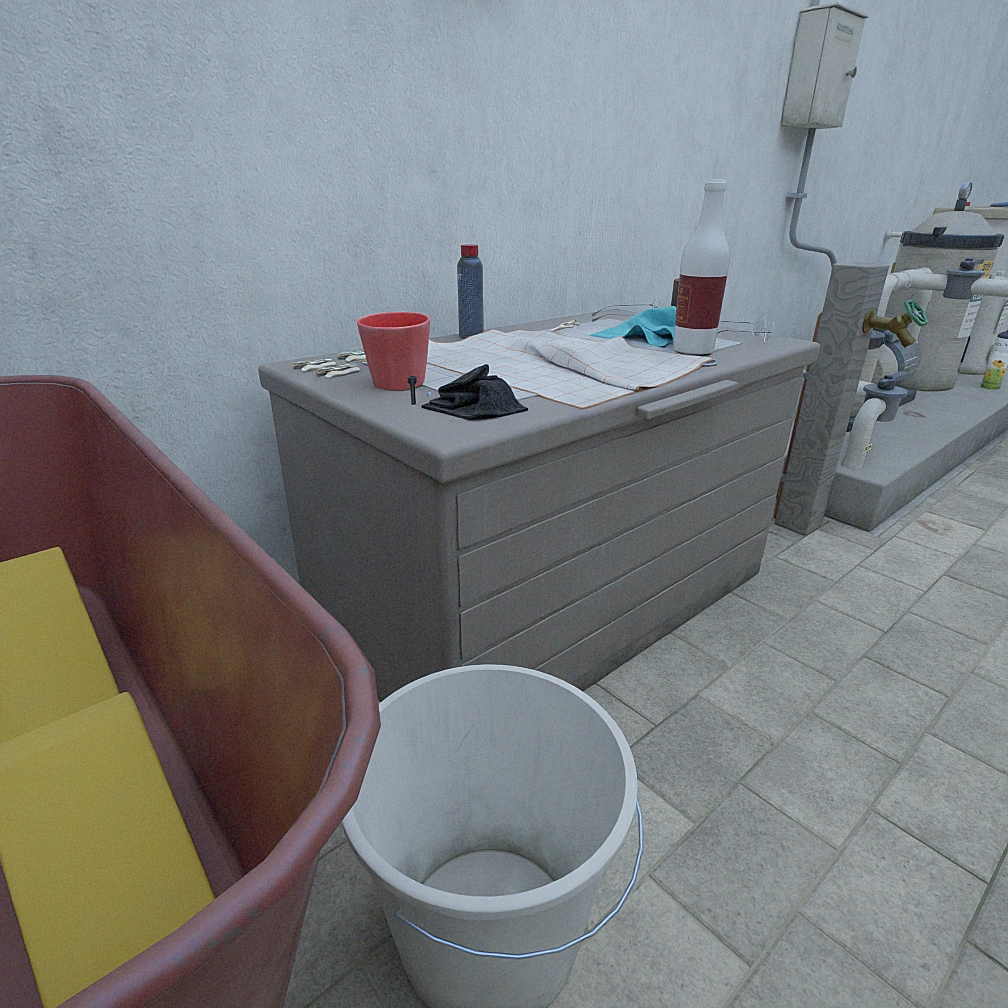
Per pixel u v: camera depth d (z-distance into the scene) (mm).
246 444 1189
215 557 408
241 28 963
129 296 986
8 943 393
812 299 2487
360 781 231
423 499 793
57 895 364
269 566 354
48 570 604
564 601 997
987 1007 706
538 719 776
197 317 1059
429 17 1142
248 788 409
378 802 711
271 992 276
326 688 299
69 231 910
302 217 1115
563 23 1328
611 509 996
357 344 1268
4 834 372
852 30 1852
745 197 1963
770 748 1038
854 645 1271
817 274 2443
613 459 954
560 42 1339
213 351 1094
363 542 970
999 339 2386
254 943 223
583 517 954
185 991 201
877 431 2004
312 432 997
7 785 386
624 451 965
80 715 430
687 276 1099
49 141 863
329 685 295
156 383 1053
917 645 1272
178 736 530
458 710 782
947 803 942
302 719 331
